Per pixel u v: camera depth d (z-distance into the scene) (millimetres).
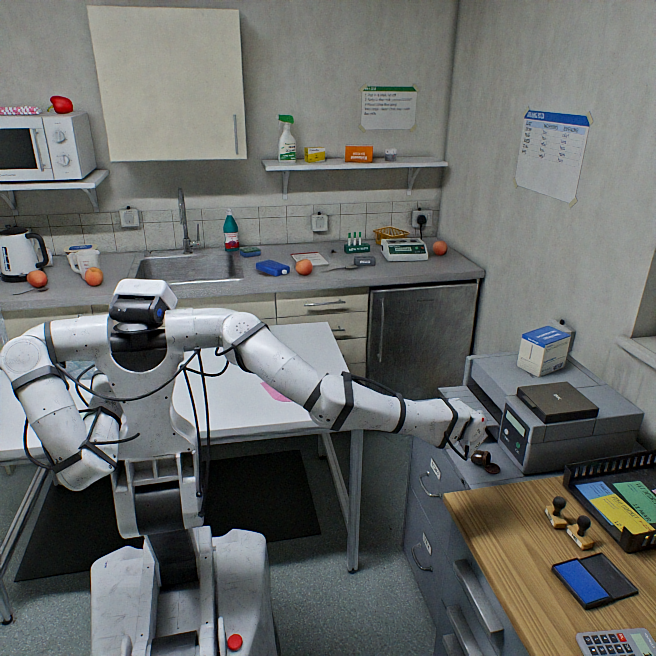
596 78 1790
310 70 2680
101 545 2204
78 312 2338
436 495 1737
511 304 2429
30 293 2304
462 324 2726
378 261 2743
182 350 1220
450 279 2605
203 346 1244
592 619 1115
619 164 1719
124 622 1491
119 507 1272
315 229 2977
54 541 2221
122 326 1199
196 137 2393
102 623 1488
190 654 1322
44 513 2363
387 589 2030
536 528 1341
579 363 1816
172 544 1497
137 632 1395
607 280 1814
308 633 1867
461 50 2707
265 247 2954
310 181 2907
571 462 1573
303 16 2576
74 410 1136
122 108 2286
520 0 2177
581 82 1863
